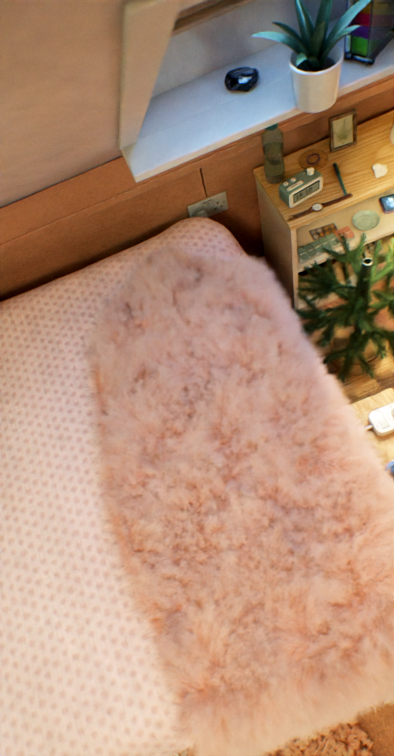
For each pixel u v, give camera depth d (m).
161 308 1.631
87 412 1.554
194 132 1.416
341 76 1.399
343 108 1.967
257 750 1.228
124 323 1.646
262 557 1.228
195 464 1.387
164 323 1.596
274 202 1.870
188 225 1.792
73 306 1.734
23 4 0.367
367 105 1.991
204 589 1.247
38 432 1.558
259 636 1.175
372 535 1.248
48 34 0.440
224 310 1.575
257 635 1.166
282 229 1.927
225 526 1.312
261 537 1.254
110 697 1.220
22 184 1.384
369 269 1.492
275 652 1.181
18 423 1.584
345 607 1.175
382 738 1.624
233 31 1.438
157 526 1.322
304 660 1.158
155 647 1.222
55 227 1.883
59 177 1.600
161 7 0.457
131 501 1.371
